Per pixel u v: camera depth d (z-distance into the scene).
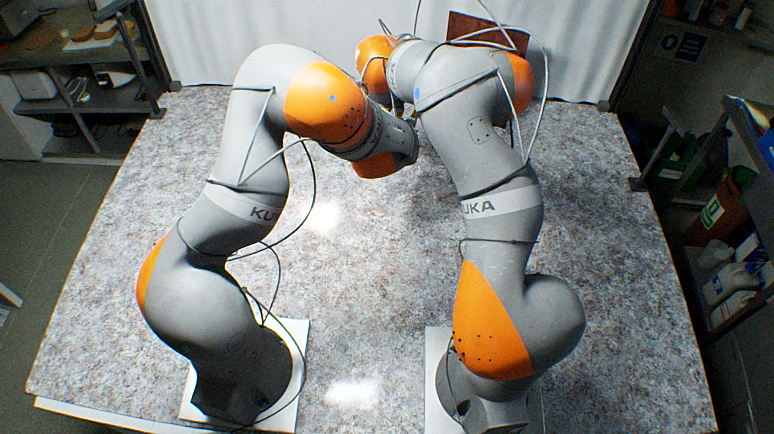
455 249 1.297
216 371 0.773
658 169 2.448
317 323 1.149
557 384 1.059
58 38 1.888
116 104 2.158
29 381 0.994
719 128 1.811
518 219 0.680
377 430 0.990
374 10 1.480
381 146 0.922
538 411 1.003
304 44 1.604
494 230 0.689
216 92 1.720
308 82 0.635
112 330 1.105
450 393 0.947
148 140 1.551
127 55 1.821
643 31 1.394
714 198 2.029
